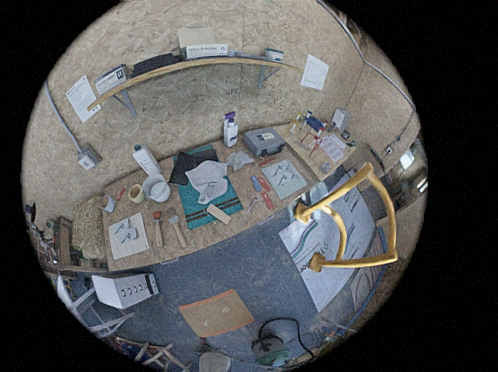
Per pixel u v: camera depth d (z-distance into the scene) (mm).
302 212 1278
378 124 685
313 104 920
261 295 844
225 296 856
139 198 570
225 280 961
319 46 336
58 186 308
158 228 498
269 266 1023
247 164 731
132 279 640
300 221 1272
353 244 962
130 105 393
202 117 658
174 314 679
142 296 602
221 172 654
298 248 1097
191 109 585
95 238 407
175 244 487
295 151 811
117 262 388
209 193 609
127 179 676
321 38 260
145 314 591
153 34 181
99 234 461
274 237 1195
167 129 615
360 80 607
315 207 1043
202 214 565
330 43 274
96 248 442
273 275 962
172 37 231
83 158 350
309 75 594
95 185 581
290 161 749
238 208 581
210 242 499
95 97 246
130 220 527
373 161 1005
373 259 250
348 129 1347
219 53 277
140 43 188
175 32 215
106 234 463
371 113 740
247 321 657
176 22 171
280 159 757
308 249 1074
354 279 616
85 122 286
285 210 1361
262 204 595
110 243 439
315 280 837
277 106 805
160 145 677
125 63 227
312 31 227
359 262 378
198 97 543
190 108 577
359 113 981
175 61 244
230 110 696
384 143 679
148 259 432
